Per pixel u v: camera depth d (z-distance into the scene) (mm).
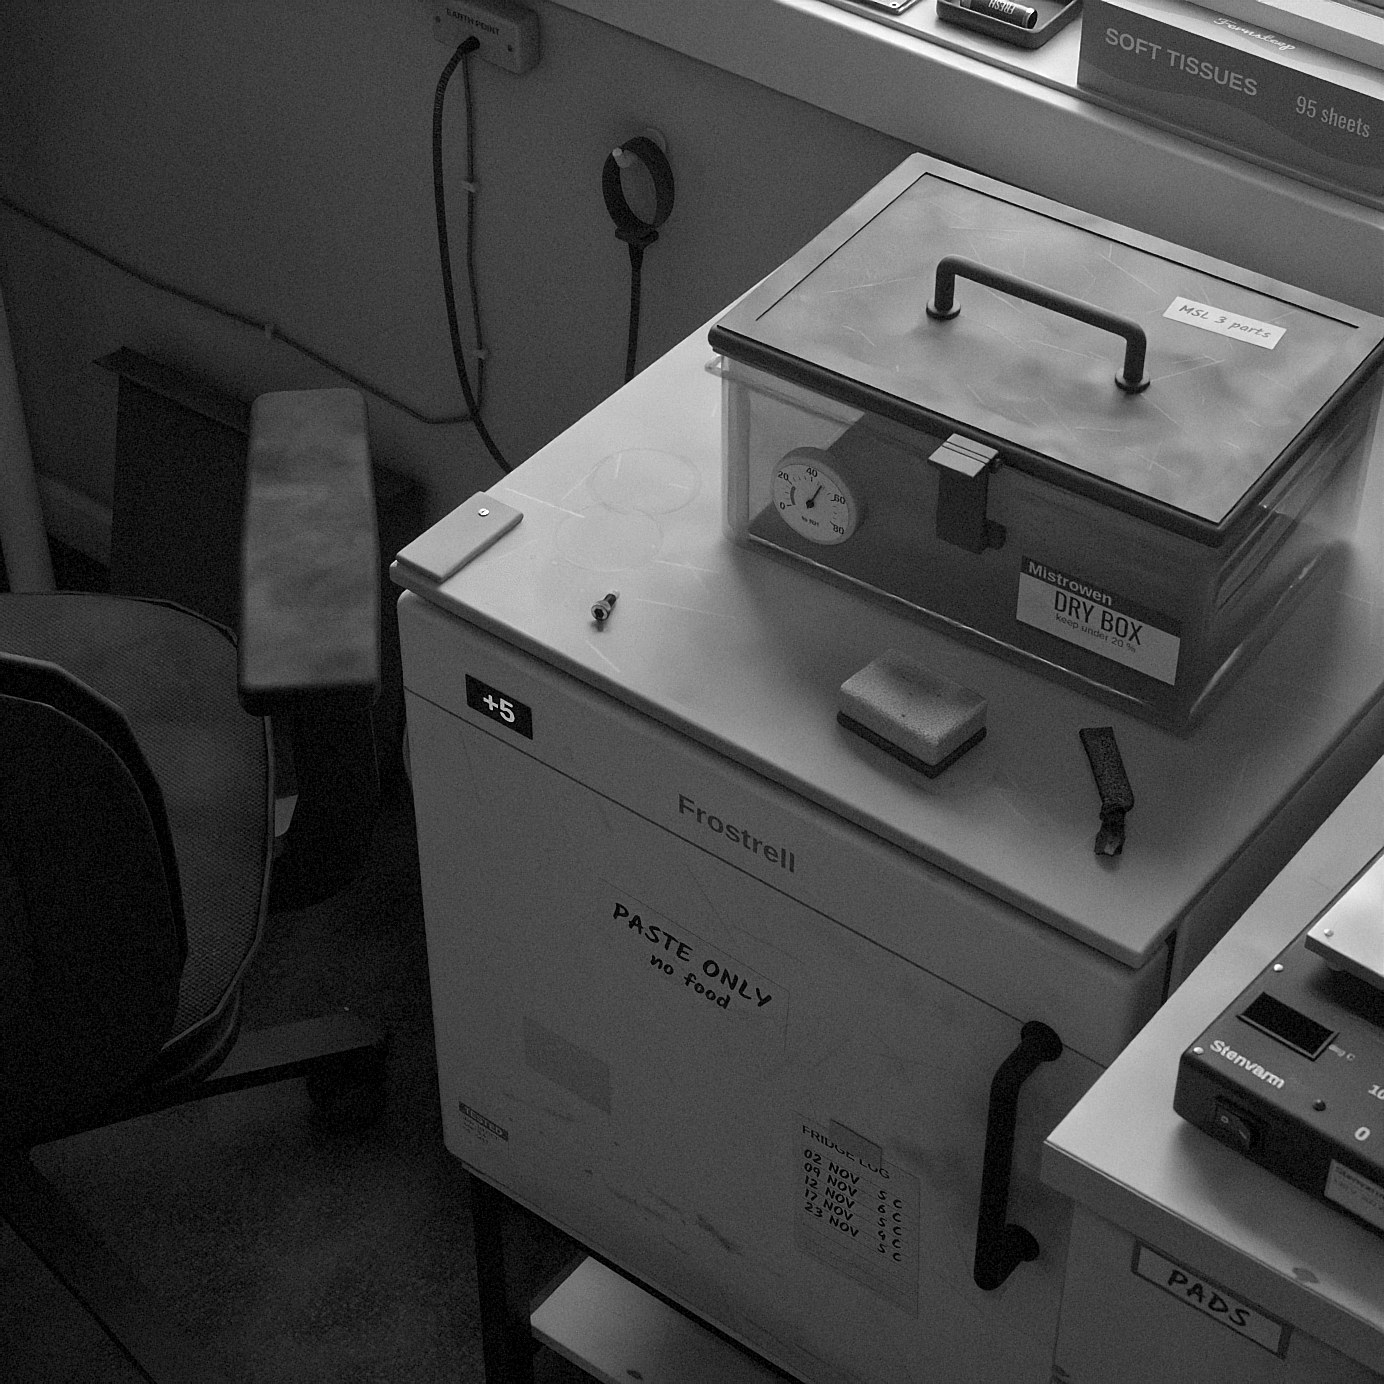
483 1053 1890
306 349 2517
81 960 1687
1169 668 1534
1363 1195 1312
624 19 2055
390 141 2305
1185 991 1435
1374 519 1691
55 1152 2366
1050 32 1906
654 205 2162
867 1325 1784
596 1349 2140
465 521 1684
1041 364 1560
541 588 1651
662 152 2114
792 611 1636
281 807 2168
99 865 1635
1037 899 1479
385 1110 2395
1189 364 1560
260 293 2515
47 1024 1721
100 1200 2332
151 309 2626
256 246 2483
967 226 1653
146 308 2630
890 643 1617
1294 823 1568
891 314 1593
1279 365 1559
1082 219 1655
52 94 2544
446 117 2250
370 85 2284
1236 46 1790
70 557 2894
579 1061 1824
